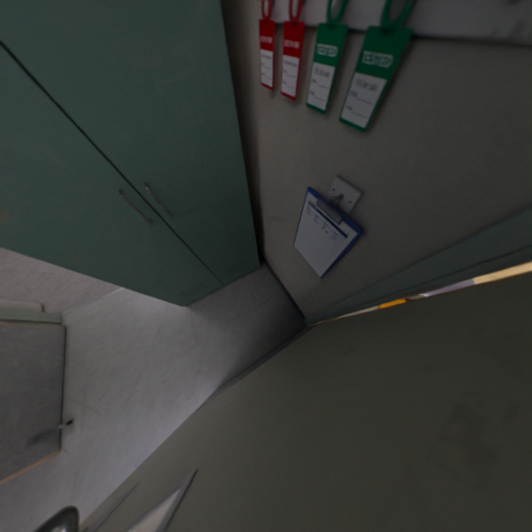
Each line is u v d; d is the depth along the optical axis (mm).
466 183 200
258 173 743
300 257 771
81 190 418
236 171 608
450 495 70
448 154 202
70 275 1531
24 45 250
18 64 259
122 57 302
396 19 171
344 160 331
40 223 427
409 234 287
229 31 457
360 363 223
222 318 1321
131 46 298
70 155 362
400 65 202
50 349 1118
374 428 121
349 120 259
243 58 459
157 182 497
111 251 596
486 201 193
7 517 803
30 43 251
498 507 60
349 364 240
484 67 155
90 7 254
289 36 282
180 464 287
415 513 71
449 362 134
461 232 225
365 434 121
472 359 123
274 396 309
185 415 1005
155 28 296
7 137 304
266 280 1506
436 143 206
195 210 648
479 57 155
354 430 130
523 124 152
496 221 193
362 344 279
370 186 308
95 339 1235
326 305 766
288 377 365
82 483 860
